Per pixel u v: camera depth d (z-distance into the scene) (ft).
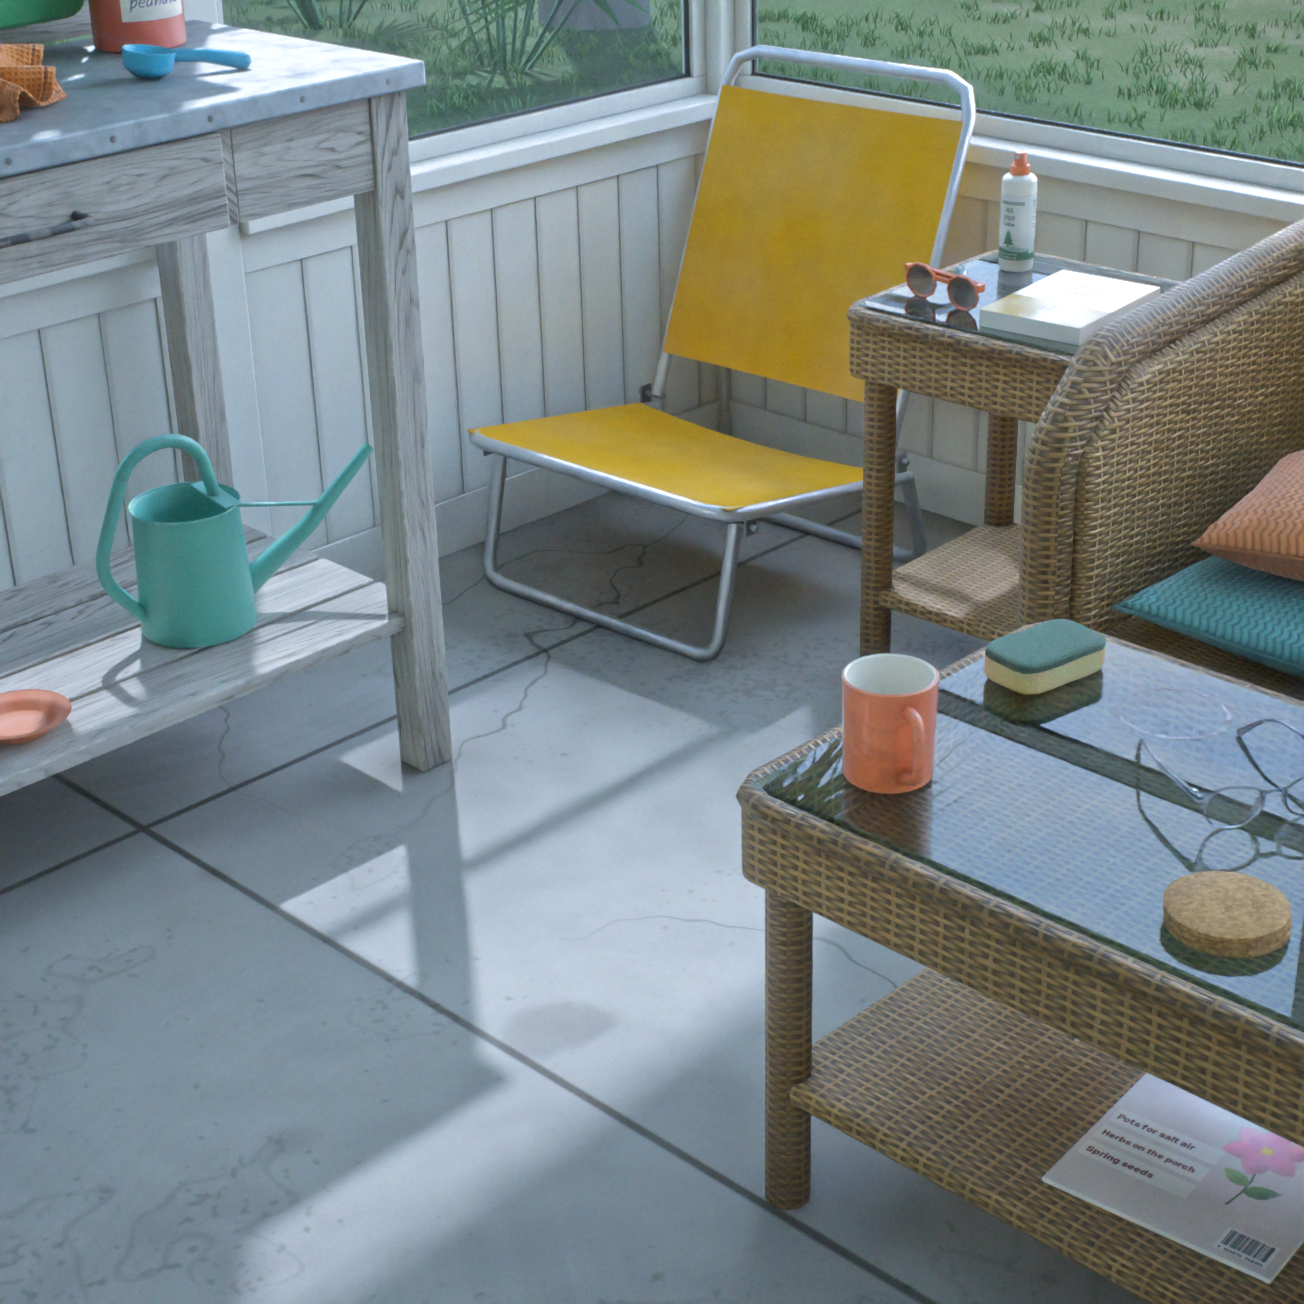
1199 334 8.104
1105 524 7.945
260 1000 7.870
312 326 10.410
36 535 9.653
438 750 9.382
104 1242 6.721
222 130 7.717
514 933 8.227
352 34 25.674
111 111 7.488
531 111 11.117
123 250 7.507
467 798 9.153
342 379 10.635
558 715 9.807
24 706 8.335
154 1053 7.595
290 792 9.232
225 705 9.969
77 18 8.772
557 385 11.697
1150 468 8.060
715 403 12.626
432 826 8.952
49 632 9.004
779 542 11.511
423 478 8.864
